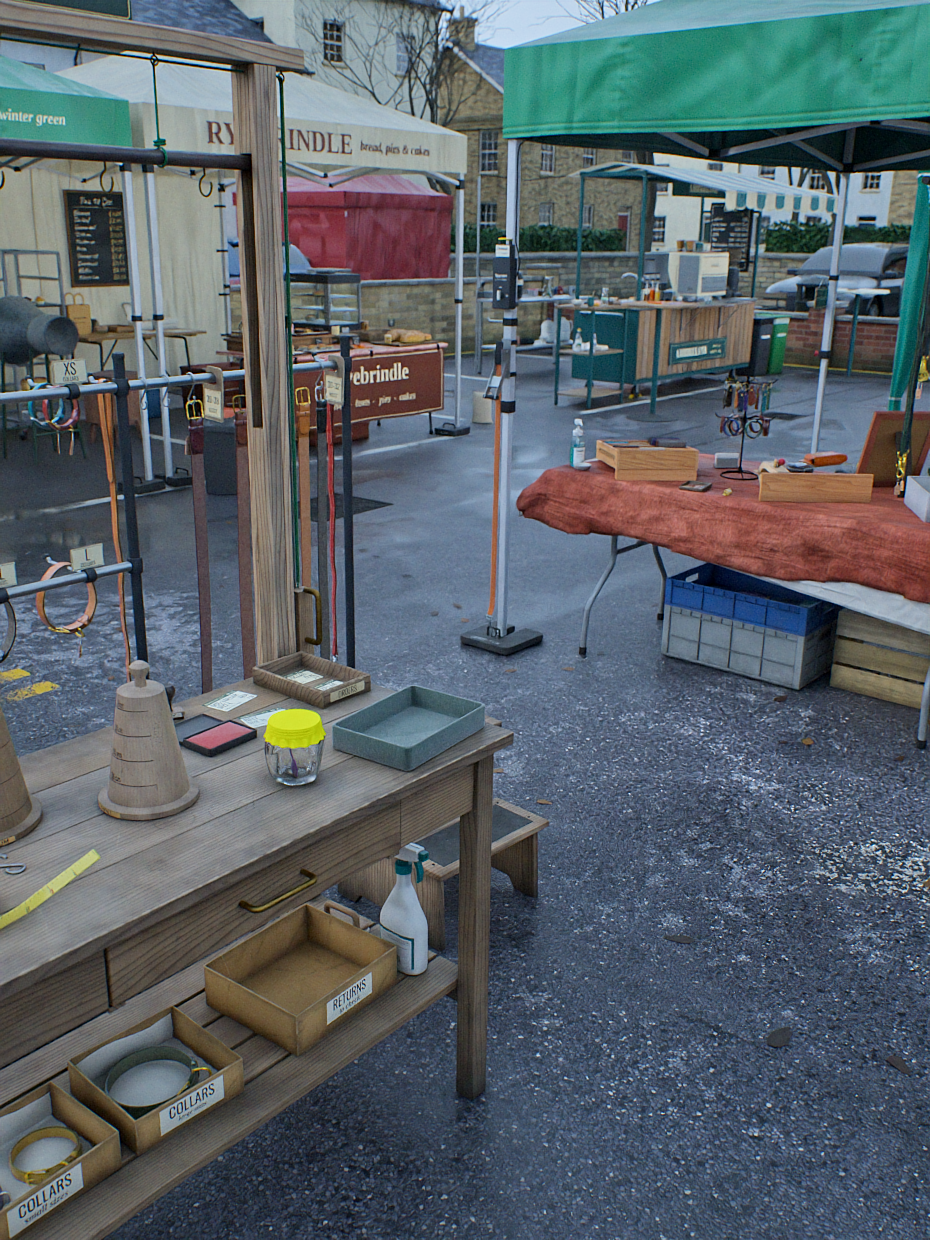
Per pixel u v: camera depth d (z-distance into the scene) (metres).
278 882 1.772
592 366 11.315
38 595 2.636
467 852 2.170
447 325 15.760
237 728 2.081
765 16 3.685
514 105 4.228
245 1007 2.119
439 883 2.759
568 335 14.714
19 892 1.589
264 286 2.172
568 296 14.413
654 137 5.039
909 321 6.851
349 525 3.178
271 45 2.070
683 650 4.734
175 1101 1.869
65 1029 1.529
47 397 2.420
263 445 2.277
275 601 2.367
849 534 3.883
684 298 13.379
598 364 12.252
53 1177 1.713
